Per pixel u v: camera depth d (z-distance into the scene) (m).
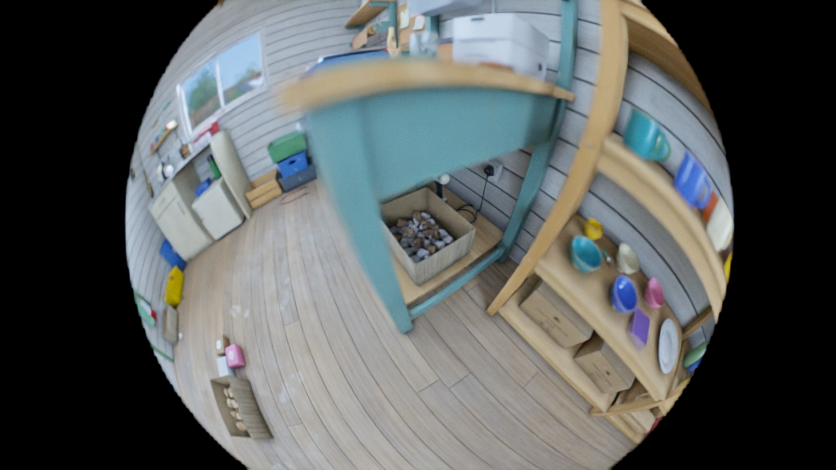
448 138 0.282
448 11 0.526
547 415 0.398
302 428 0.327
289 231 1.177
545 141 0.521
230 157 1.018
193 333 0.375
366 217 0.261
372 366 0.632
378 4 0.632
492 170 0.838
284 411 0.363
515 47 0.261
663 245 0.269
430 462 0.300
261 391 0.391
